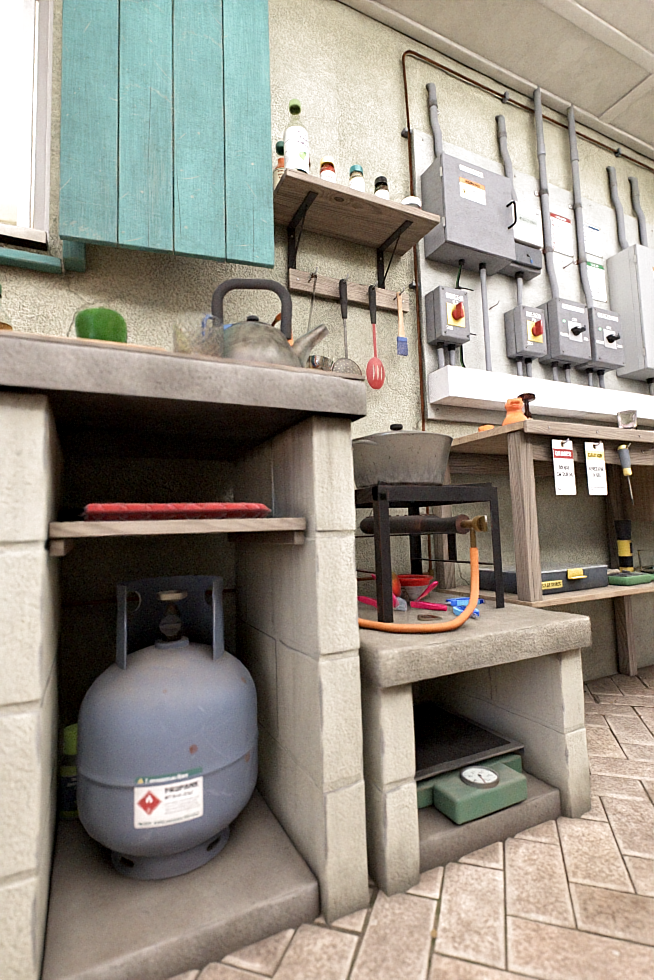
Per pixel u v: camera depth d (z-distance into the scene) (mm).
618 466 1953
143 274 1257
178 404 953
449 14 1678
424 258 1650
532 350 1725
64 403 920
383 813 807
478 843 904
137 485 1201
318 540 797
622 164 2260
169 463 1240
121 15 1140
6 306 1115
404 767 827
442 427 1640
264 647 1020
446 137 1779
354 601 816
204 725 776
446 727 1171
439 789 932
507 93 1911
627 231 2191
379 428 1530
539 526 1799
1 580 604
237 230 1178
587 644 1012
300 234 1385
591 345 1872
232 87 1209
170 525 725
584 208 2067
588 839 920
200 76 1186
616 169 2235
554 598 1270
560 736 1011
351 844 774
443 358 1604
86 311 774
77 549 1130
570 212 2023
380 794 814
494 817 925
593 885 809
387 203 1371
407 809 822
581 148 2133
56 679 908
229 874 785
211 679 825
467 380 1550
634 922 727
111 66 1121
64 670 1097
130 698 773
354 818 780
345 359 1430
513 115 1957
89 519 699
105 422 1085
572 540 1871
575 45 1802
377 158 1629
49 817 749
